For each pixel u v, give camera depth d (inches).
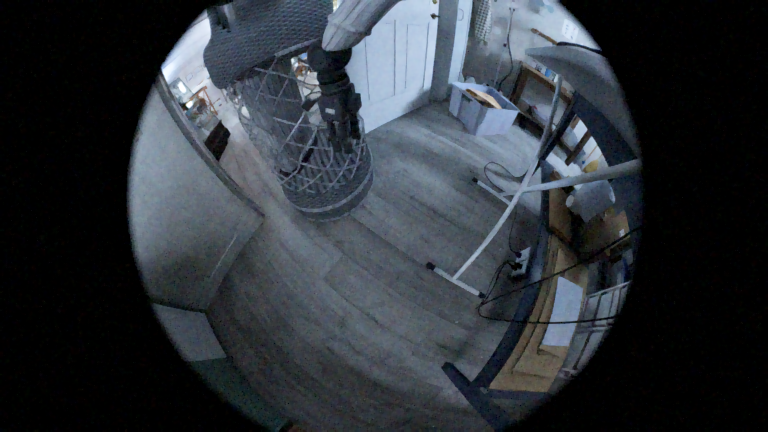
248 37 6.17
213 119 93.42
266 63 10.44
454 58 44.33
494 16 31.32
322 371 17.82
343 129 13.36
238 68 8.78
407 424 9.18
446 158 44.05
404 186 39.46
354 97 11.48
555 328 9.19
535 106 56.19
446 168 42.22
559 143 55.15
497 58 52.01
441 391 14.75
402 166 42.53
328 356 20.14
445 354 20.19
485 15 27.17
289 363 17.53
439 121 53.32
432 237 33.16
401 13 22.37
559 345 6.86
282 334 21.38
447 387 15.19
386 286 28.46
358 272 29.84
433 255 31.26
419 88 49.34
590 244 13.29
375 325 24.44
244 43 6.55
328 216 32.79
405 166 42.53
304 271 29.47
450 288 27.62
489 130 48.63
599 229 11.47
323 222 35.10
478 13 28.61
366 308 26.22
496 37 41.72
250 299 24.33
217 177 19.03
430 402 13.15
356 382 17.00
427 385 16.20
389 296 27.45
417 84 47.54
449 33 33.66
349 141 14.94
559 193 22.64
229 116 80.62
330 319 24.69
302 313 24.75
